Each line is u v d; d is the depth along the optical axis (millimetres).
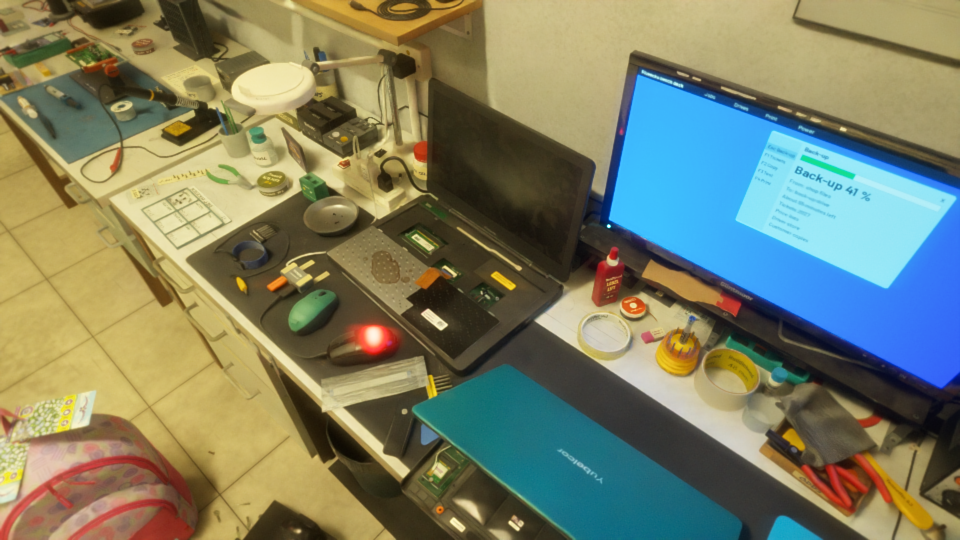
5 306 1976
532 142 901
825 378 811
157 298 1927
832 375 804
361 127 1321
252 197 1210
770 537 715
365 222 1145
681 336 862
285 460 1572
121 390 1735
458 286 997
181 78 1578
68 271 2090
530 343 931
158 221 1155
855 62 666
